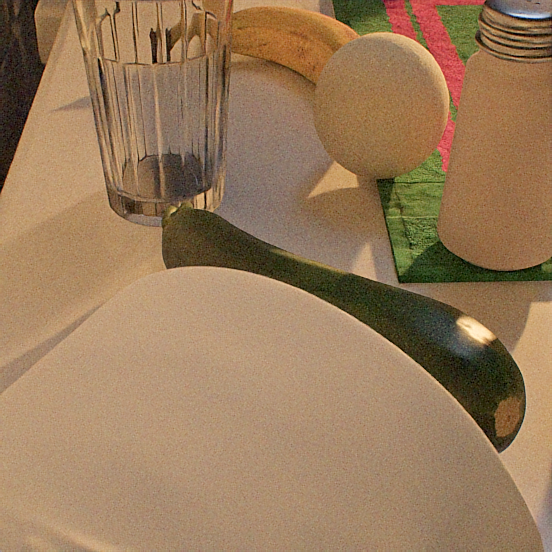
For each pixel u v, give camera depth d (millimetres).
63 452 170
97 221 495
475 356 321
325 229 488
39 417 181
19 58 1044
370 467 180
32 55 1114
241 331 196
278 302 204
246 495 166
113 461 168
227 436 174
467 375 317
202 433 174
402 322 336
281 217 498
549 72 407
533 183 423
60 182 527
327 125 492
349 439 181
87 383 188
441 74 494
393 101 474
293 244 477
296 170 537
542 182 424
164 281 220
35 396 190
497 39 403
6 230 488
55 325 426
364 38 492
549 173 424
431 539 179
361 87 476
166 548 156
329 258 467
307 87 624
